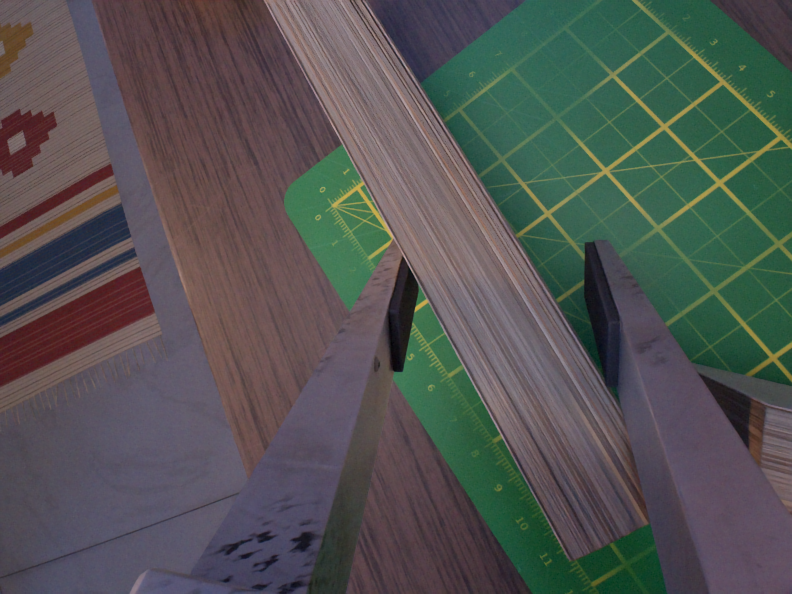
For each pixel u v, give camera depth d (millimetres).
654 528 85
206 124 293
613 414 114
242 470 847
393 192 141
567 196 224
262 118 282
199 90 299
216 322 264
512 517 202
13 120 1180
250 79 290
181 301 952
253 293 262
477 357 125
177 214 286
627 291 119
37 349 1022
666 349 101
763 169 202
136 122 308
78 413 966
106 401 953
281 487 83
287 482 83
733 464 76
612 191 218
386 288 131
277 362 250
